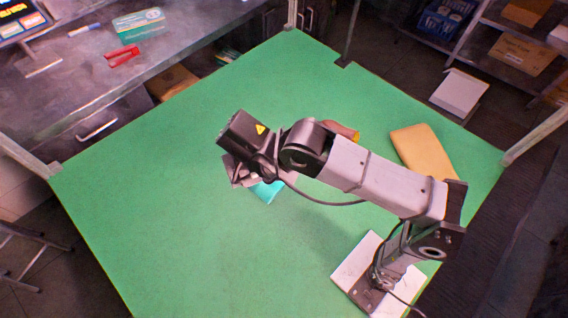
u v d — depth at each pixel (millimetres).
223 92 1145
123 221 859
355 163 382
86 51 1138
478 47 2336
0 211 1517
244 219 866
